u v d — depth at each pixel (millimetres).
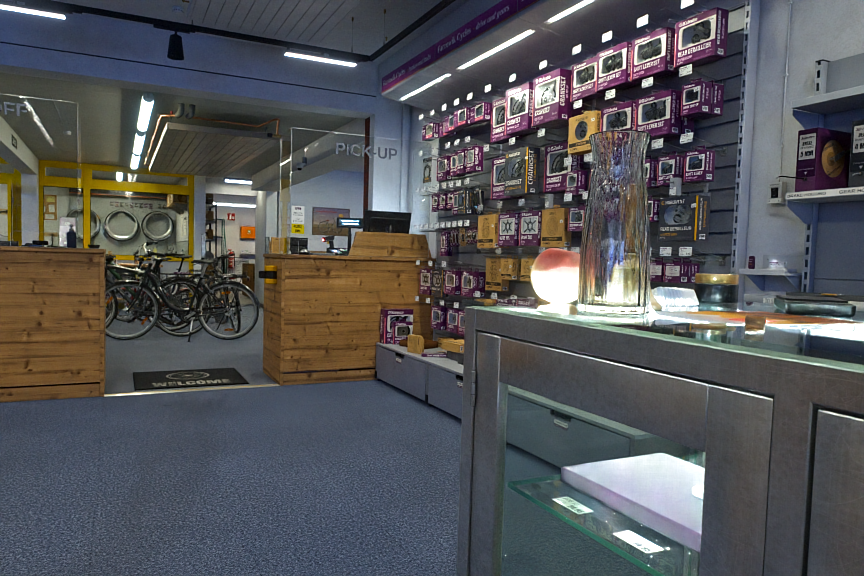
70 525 2404
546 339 748
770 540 491
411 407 4460
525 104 4092
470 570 914
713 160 2841
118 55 5112
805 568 472
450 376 4185
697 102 2828
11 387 4731
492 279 4534
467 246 5080
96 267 4451
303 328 5117
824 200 2458
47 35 4895
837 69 2509
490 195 4767
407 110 6175
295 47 4694
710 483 545
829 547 454
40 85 5728
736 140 2875
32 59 4863
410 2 4561
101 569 2081
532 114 3922
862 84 2424
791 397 476
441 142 5487
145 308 7772
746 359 510
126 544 2262
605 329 658
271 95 5649
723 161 2936
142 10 4859
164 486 2830
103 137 8301
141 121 6792
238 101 5737
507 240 4235
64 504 2600
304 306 5109
